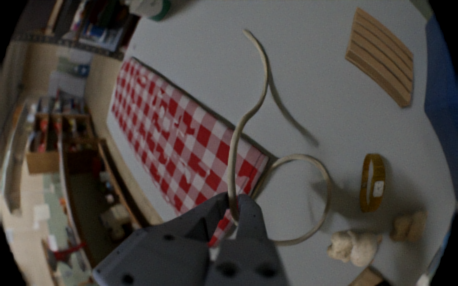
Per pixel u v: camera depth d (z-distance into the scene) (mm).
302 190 161
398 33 76
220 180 196
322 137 150
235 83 195
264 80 170
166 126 239
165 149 243
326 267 140
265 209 180
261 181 177
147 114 264
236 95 194
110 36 635
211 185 204
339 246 118
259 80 181
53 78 1858
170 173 238
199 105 209
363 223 121
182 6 240
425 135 68
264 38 175
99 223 1388
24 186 530
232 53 195
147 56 284
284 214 170
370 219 117
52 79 1836
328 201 136
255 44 175
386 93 106
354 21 104
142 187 292
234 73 195
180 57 237
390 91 97
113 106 350
